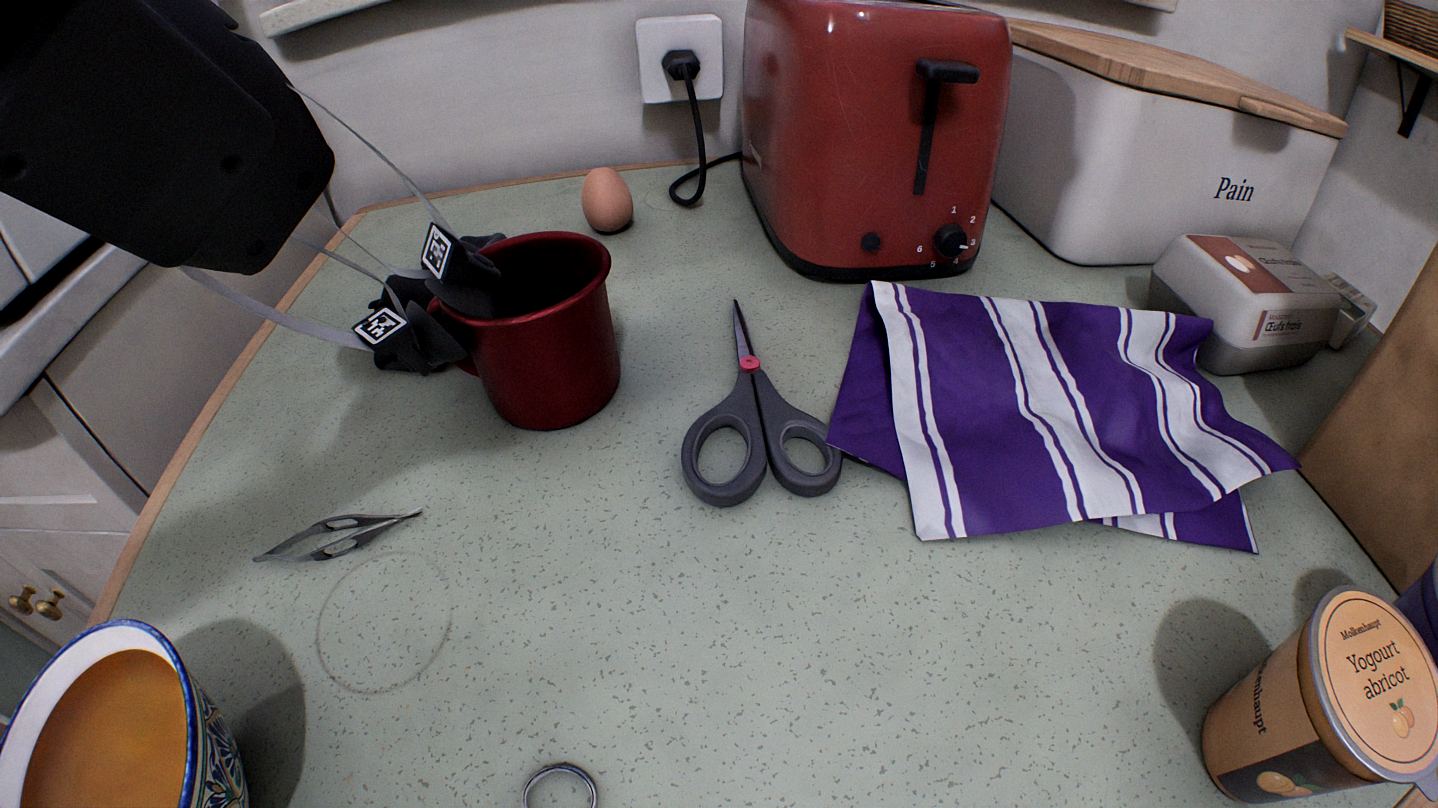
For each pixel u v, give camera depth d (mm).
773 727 177
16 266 177
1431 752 66
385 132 534
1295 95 593
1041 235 433
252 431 293
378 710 176
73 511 251
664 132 594
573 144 587
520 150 581
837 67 291
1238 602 188
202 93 71
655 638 205
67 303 210
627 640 204
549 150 587
